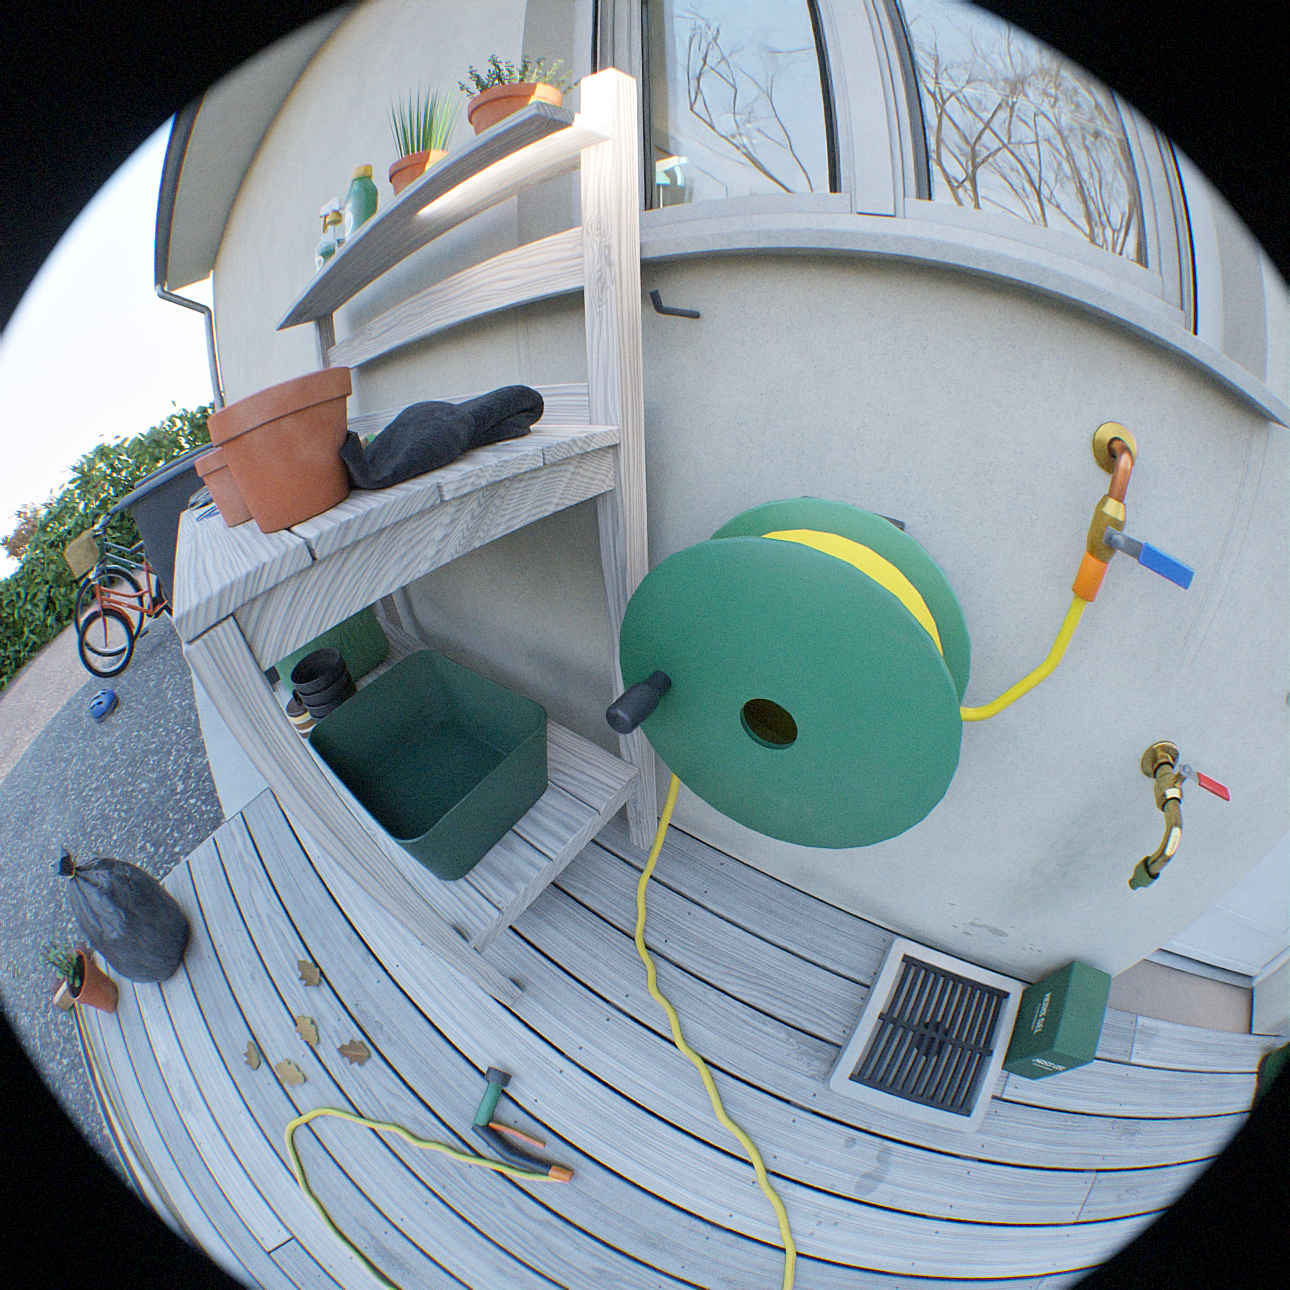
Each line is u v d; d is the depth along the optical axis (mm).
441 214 363
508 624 993
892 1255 225
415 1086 532
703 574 378
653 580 413
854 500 449
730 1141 491
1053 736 422
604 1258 293
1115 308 148
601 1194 407
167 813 914
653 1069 610
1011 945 609
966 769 525
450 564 1015
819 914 843
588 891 908
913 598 380
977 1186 293
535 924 842
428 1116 488
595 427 457
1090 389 230
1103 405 229
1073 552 322
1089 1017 390
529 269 402
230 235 930
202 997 516
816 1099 538
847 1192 371
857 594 307
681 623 422
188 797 987
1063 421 266
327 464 268
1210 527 194
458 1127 482
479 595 1005
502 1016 678
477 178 283
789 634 360
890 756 360
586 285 370
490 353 604
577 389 457
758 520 464
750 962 774
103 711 1226
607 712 432
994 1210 227
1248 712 207
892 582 372
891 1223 290
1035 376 261
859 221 352
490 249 479
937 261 230
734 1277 252
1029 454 307
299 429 230
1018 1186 250
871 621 311
